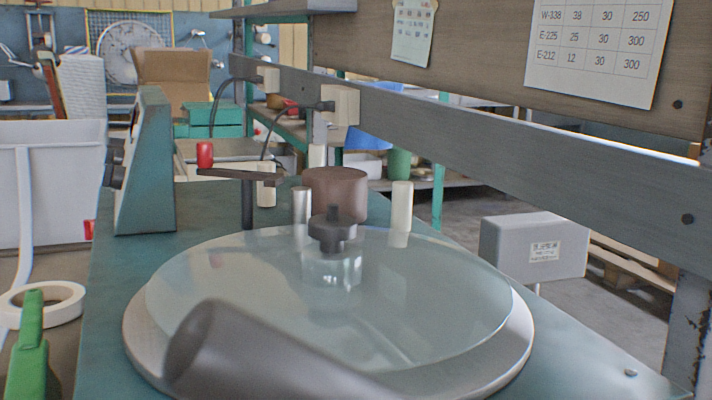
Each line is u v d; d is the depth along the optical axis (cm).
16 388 58.0
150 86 100.1
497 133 77.3
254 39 413.8
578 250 123.2
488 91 82.2
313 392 16.3
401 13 105.6
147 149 77.9
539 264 120.6
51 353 76.0
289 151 436.7
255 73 215.6
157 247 76.0
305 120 213.2
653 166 54.7
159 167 79.0
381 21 114.2
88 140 138.1
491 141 78.7
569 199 65.4
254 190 104.4
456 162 87.5
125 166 85.5
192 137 193.3
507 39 77.4
